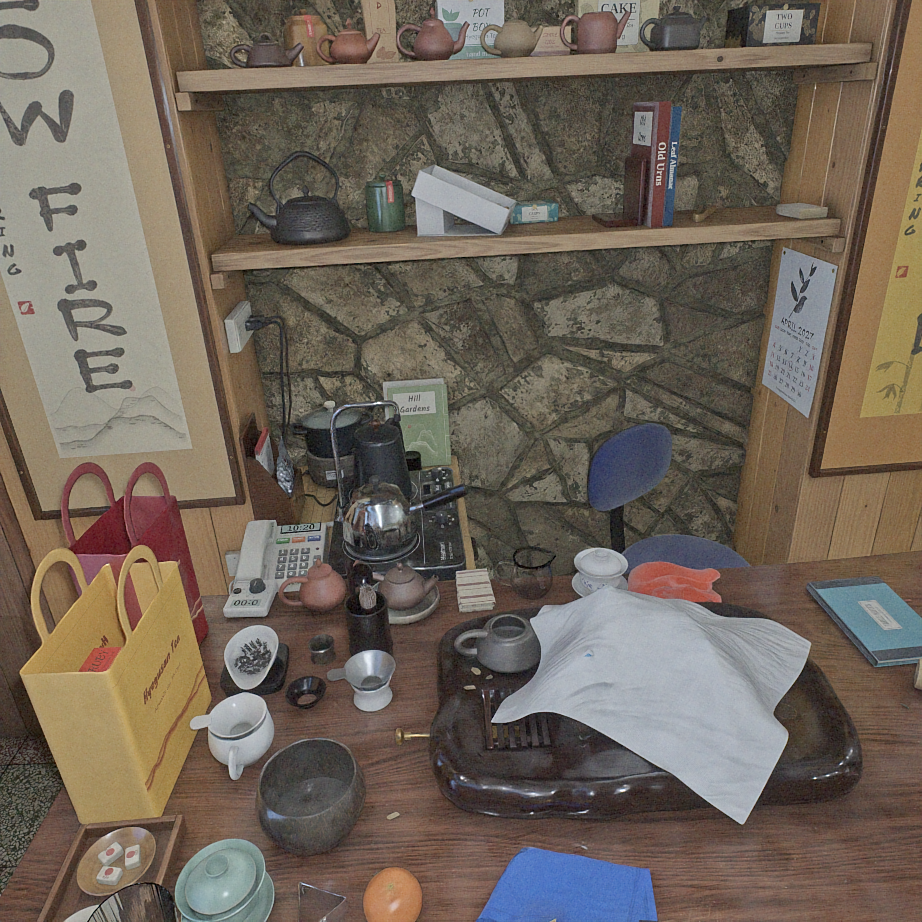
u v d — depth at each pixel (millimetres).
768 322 1847
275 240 1497
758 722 875
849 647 1150
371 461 1572
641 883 804
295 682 1104
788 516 1820
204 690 1078
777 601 1262
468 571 1344
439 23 1323
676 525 2133
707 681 915
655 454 1893
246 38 1502
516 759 926
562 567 2142
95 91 1255
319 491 1783
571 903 792
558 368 1865
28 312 1407
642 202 1501
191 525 1650
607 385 1897
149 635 908
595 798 861
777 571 1341
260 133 1585
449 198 1469
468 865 846
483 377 1873
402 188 1578
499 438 1937
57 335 1430
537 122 1628
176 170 1308
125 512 995
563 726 972
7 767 1955
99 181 1317
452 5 1400
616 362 1878
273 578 1404
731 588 1300
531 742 958
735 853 846
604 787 869
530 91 1583
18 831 1776
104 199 1331
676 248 1774
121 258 1378
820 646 1155
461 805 889
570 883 809
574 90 1590
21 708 2011
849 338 1575
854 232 1478
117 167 1310
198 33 1474
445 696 1015
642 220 1517
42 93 1250
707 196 1731
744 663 979
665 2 1540
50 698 823
